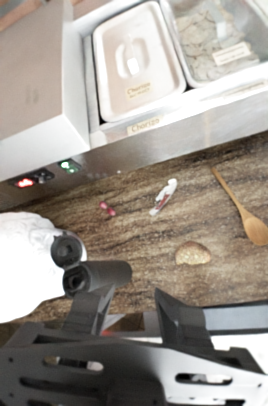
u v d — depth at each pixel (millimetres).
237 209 477
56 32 421
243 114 370
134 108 368
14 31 502
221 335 409
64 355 97
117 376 98
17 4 475
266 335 379
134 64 393
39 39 438
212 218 490
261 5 343
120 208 582
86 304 138
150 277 498
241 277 435
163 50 398
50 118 340
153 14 439
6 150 390
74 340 112
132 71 403
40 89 376
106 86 421
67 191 667
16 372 97
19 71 424
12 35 498
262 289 416
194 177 535
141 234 538
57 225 640
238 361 111
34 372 97
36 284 379
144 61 412
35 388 98
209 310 966
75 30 490
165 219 528
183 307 144
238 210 475
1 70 455
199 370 98
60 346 97
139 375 98
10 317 374
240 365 109
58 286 479
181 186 540
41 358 97
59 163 435
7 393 97
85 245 585
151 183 572
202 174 530
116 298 511
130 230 552
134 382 96
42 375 97
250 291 422
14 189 518
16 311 384
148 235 531
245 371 99
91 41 492
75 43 469
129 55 392
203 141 437
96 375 98
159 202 539
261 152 496
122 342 98
